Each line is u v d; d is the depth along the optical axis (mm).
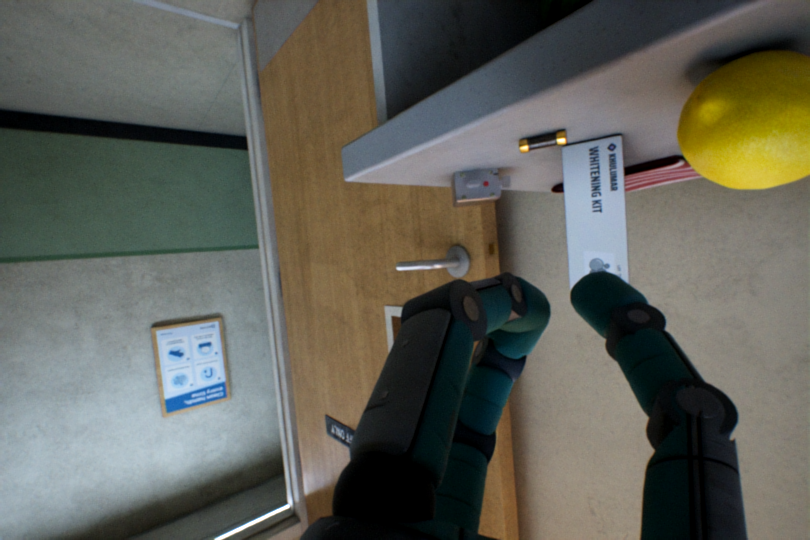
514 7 521
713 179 196
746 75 167
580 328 767
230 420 2813
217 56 1774
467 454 135
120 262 2424
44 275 2212
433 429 77
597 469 772
